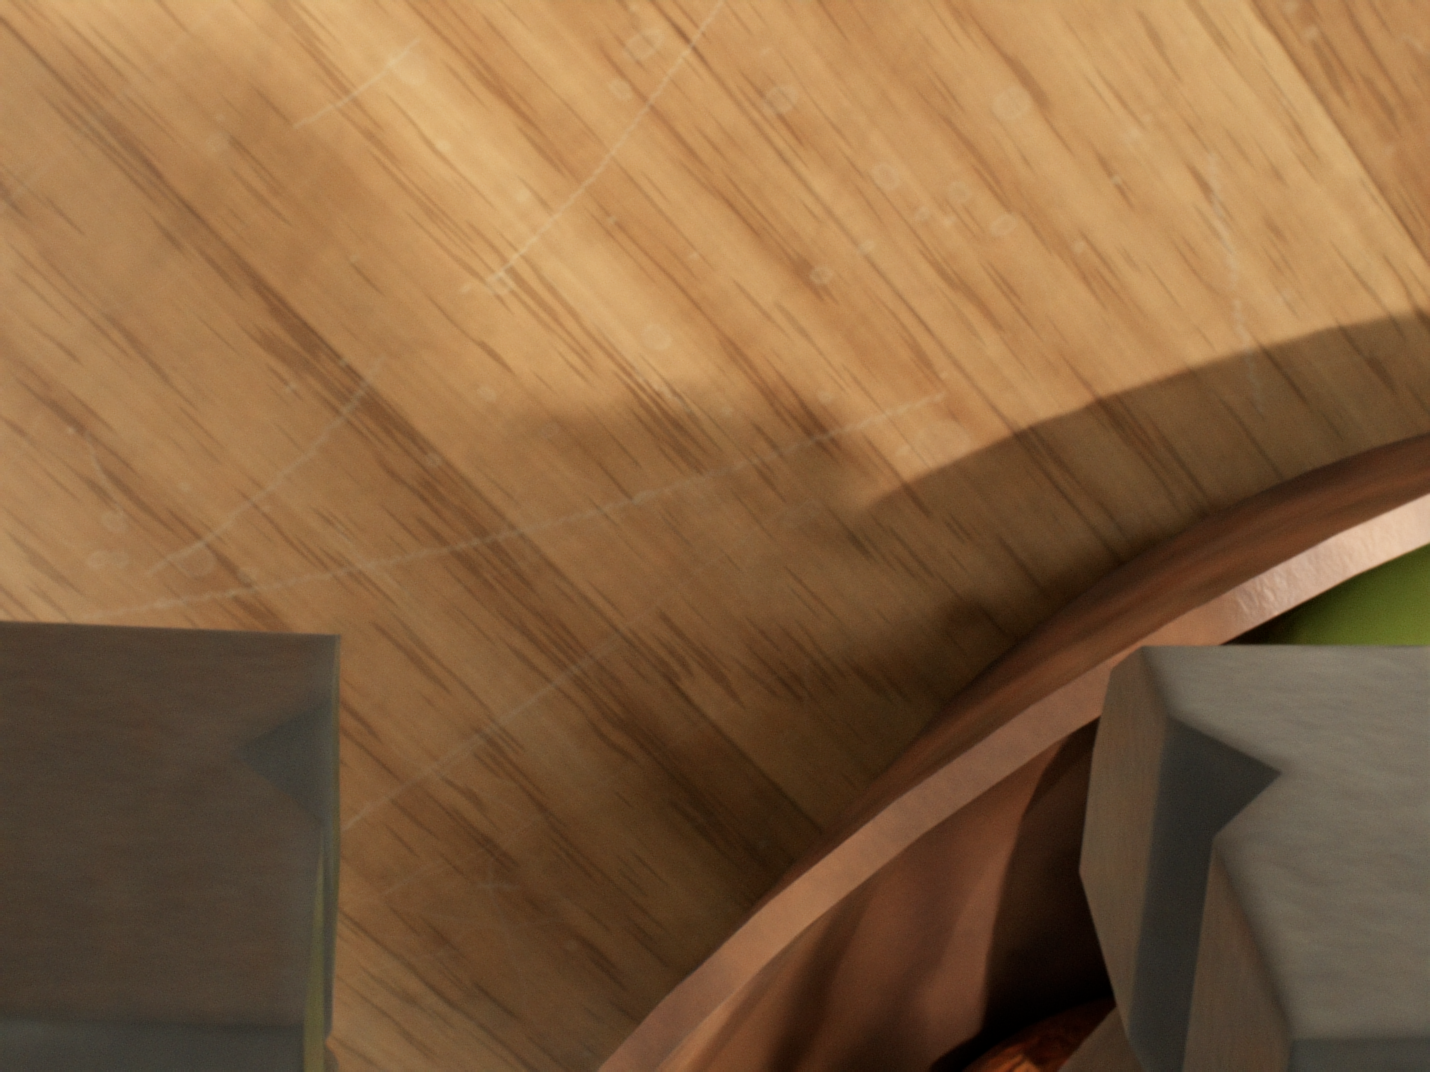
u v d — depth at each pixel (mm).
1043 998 387
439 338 325
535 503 340
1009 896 376
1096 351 346
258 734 63
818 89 318
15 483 323
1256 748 65
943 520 354
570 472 338
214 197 309
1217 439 357
